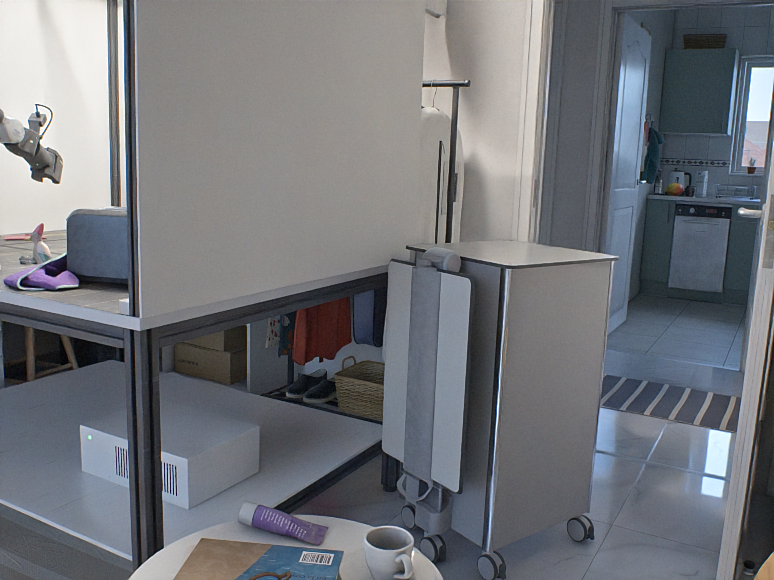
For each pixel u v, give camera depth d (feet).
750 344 5.604
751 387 5.642
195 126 4.773
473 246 7.121
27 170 8.726
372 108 6.689
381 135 6.889
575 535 7.195
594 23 13.980
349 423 8.085
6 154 8.462
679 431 10.359
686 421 10.727
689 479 8.751
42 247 6.104
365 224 6.827
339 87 6.180
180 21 4.546
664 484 8.592
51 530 6.985
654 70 19.695
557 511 6.917
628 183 16.106
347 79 6.272
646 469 9.010
